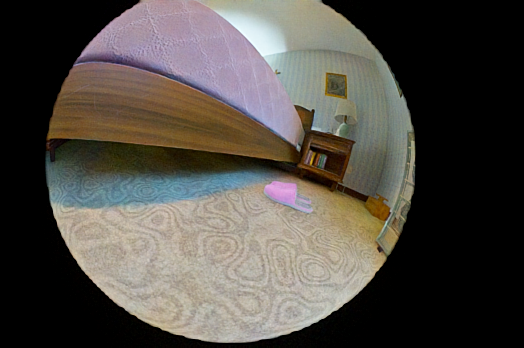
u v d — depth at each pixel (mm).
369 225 281
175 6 77
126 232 138
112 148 504
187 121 227
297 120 890
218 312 61
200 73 228
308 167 1103
